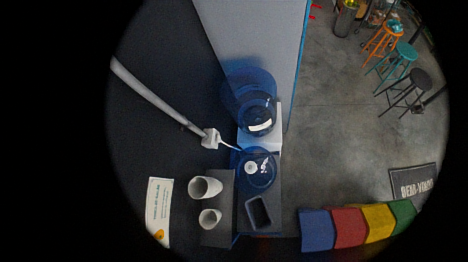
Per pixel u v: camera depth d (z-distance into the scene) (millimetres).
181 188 452
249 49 740
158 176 356
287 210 1644
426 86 1467
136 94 299
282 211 1640
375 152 1903
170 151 414
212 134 621
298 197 1701
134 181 276
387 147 1926
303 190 1733
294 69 880
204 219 513
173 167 422
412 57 1647
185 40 493
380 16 2265
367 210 1179
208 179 475
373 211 1164
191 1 510
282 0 528
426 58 2660
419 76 1526
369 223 1079
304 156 1899
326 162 1864
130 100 282
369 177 1774
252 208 1035
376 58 2604
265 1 530
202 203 577
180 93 473
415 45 2811
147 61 329
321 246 1069
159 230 317
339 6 2921
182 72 483
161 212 342
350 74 2441
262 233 1015
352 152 1911
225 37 670
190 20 516
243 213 1064
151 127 345
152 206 314
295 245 1291
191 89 542
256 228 922
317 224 1115
